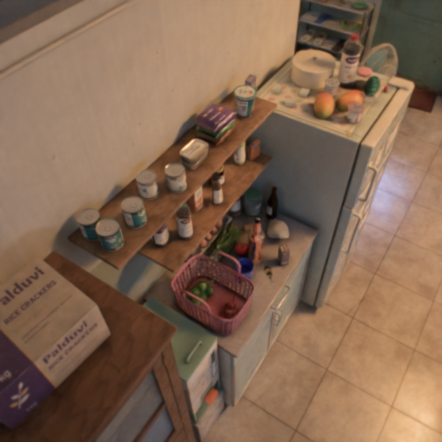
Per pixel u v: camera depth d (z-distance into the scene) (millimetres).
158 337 1100
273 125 1977
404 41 4258
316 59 2034
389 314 2811
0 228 1141
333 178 1984
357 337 2709
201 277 2057
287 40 2193
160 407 1345
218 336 1868
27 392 935
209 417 2204
